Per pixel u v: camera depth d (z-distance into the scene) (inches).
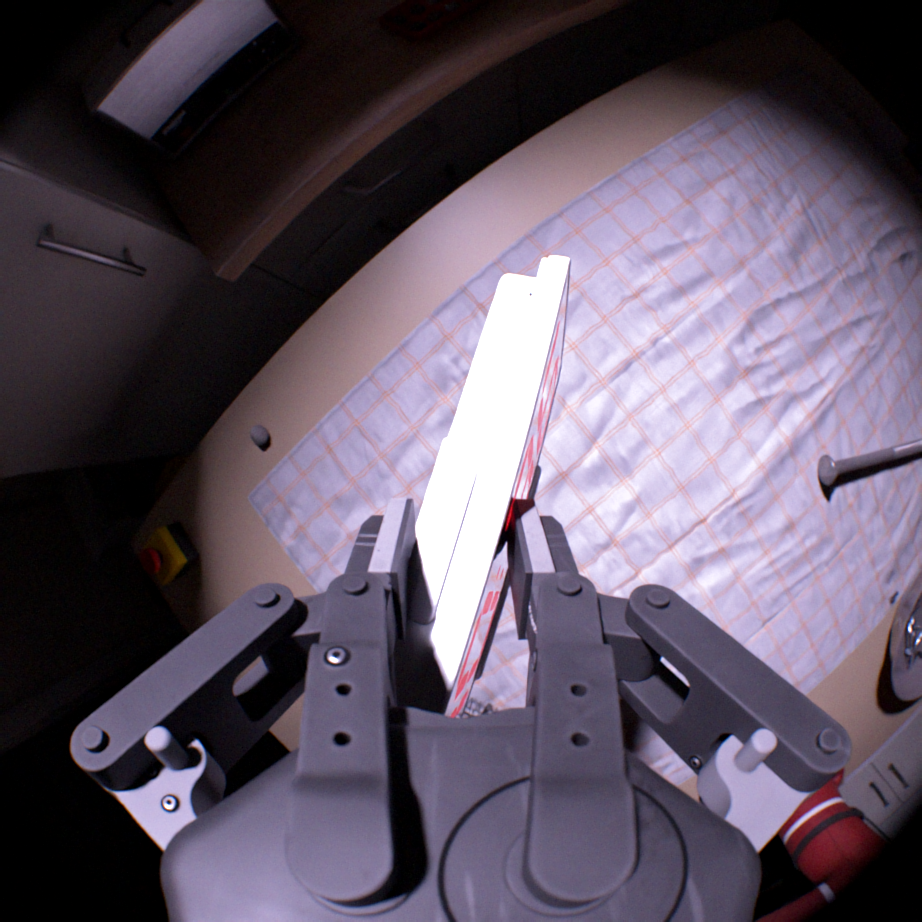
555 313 4.84
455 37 14.48
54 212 9.74
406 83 15.15
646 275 17.90
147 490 51.54
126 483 59.94
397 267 19.73
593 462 19.09
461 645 3.90
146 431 28.52
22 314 11.71
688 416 18.19
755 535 18.02
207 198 17.22
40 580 37.72
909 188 13.37
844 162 14.54
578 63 20.36
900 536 16.16
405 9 14.45
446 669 3.85
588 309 18.51
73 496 41.44
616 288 18.21
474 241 19.05
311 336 20.71
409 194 25.24
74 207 10.49
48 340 14.32
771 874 26.33
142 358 22.18
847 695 17.31
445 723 2.30
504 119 23.12
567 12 13.43
